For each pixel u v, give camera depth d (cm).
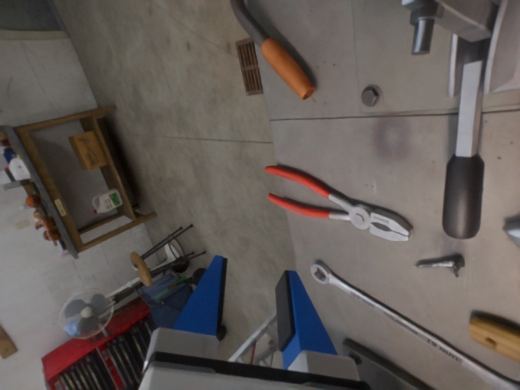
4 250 331.4
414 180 29.5
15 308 346.2
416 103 25.9
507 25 18.2
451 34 22.2
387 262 35.7
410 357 39.0
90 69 332.0
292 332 11.5
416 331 35.8
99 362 362.8
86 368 357.5
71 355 357.2
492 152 24.2
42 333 365.9
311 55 32.2
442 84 24.0
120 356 369.4
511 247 25.9
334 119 33.2
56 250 360.0
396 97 26.8
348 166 34.3
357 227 35.3
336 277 42.6
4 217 326.8
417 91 25.4
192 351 9.5
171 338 9.6
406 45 24.7
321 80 32.5
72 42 337.5
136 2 214.4
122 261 409.8
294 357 11.2
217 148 213.7
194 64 194.4
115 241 400.0
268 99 39.1
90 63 324.8
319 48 31.2
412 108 26.2
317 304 49.1
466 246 28.4
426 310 34.4
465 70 19.6
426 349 36.6
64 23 330.2
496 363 31.3
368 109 29.1
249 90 168.8
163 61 219.6
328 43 30.3
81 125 354.7
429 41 14.7
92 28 285.0
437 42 23.2
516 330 28.2
